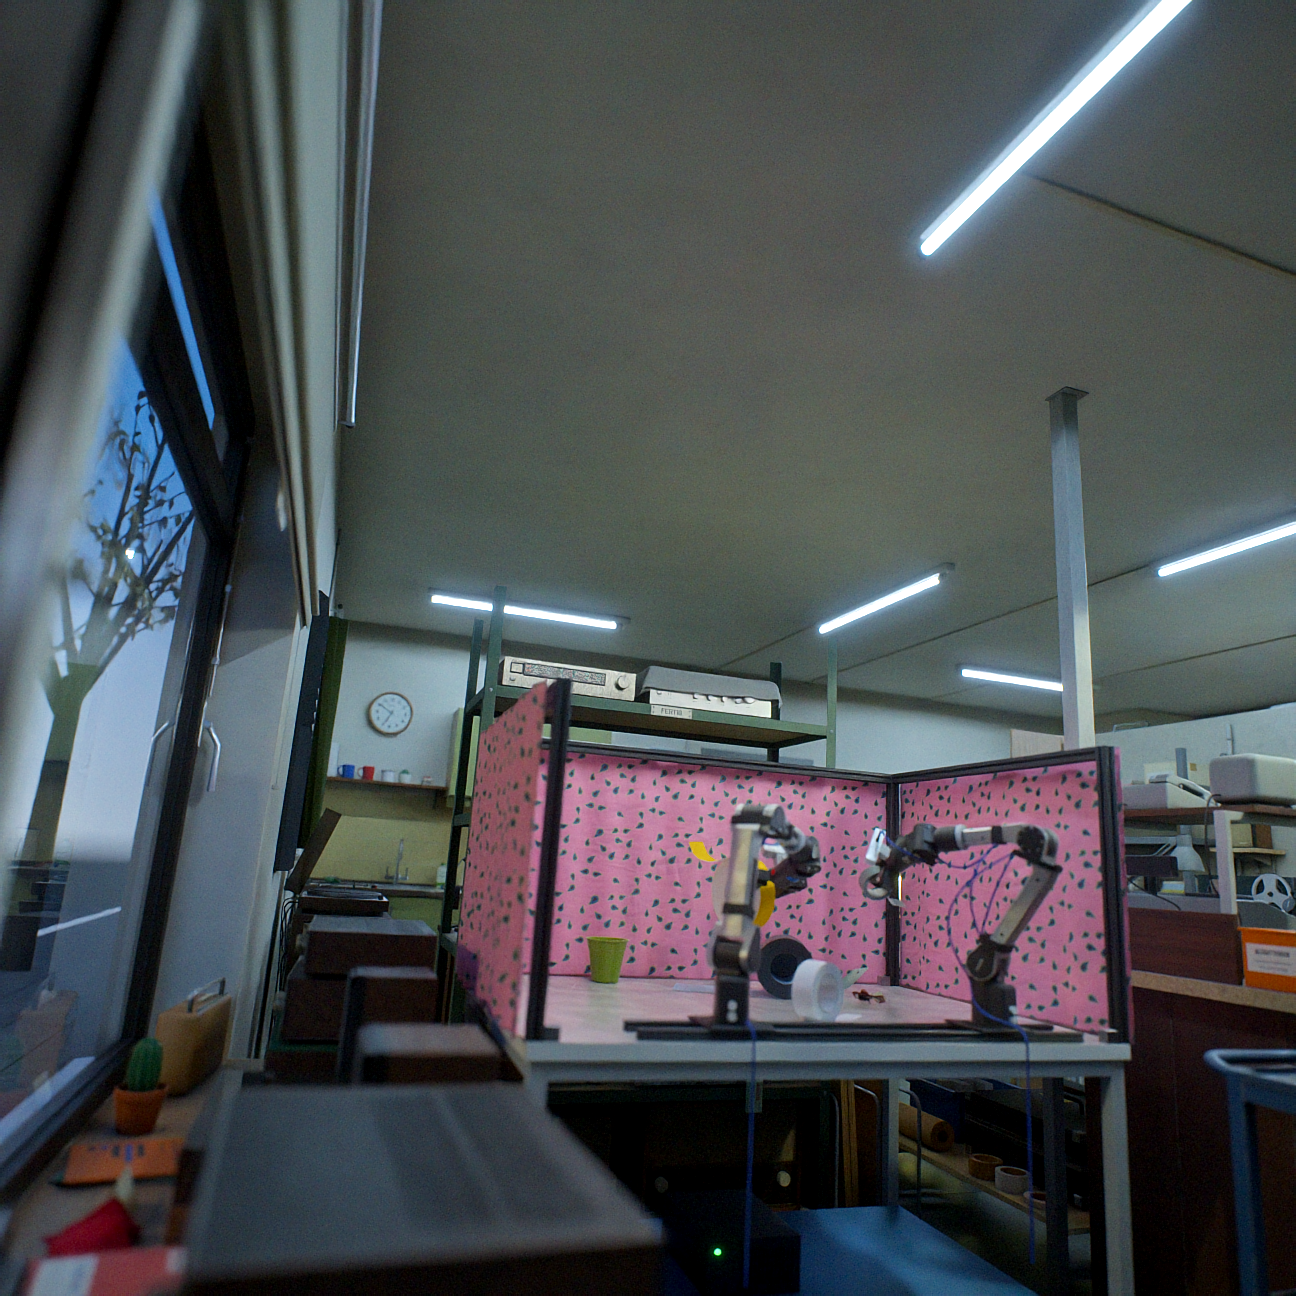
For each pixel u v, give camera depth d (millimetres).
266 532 2512
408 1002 1696
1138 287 2359
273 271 947
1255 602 4753
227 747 2371
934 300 2470
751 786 2756
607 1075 1582
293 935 3555
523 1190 726
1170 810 2365
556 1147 838
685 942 2589
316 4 1073
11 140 386
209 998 2107
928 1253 2245
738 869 1794
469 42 1773
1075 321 2518
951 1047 1785
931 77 1783
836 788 2855
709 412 3158
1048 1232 2422
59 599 528
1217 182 1993
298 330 1124
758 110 1889
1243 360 2643
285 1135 819
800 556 4520
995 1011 1858
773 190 2110
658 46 1756
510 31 1743
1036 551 4246
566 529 4361
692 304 2559
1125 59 1633
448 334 2785
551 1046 1553
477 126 1979
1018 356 2703
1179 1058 2196
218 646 2383
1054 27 1660
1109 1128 1884
